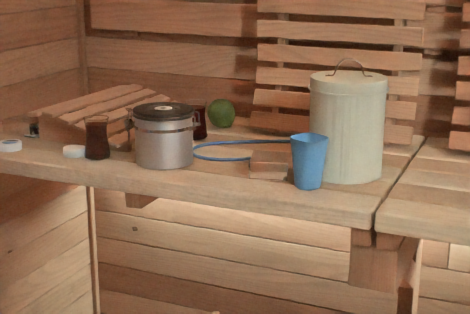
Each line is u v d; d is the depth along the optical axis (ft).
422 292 6.266
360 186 4.642
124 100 6.037
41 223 6.743
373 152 4.671
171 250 7.202
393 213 4.181
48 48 6.539
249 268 6.895
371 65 5.543
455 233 4.045
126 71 6.871
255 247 6.809
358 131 4.581
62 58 6.745
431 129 5.873
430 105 5.827
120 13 6.588
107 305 7.712
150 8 6.454
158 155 4.923
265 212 4.486
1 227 6.236
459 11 5.556
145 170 4.940
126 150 5.356
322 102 4.609
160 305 7.431
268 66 6.290
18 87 6.228
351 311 6.584
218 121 5.982
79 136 5.511
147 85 6.820
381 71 5.912
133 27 6.572
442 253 6.105
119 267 7.515
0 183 5.974
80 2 6.811
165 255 7.244
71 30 6.822
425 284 6.236
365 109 4.550
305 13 5.625
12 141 5.411
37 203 6.654
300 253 6.637
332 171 4.678
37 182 6.618
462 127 5.772
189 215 7.009
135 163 5.095
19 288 6.557
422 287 6.254
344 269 6.503
